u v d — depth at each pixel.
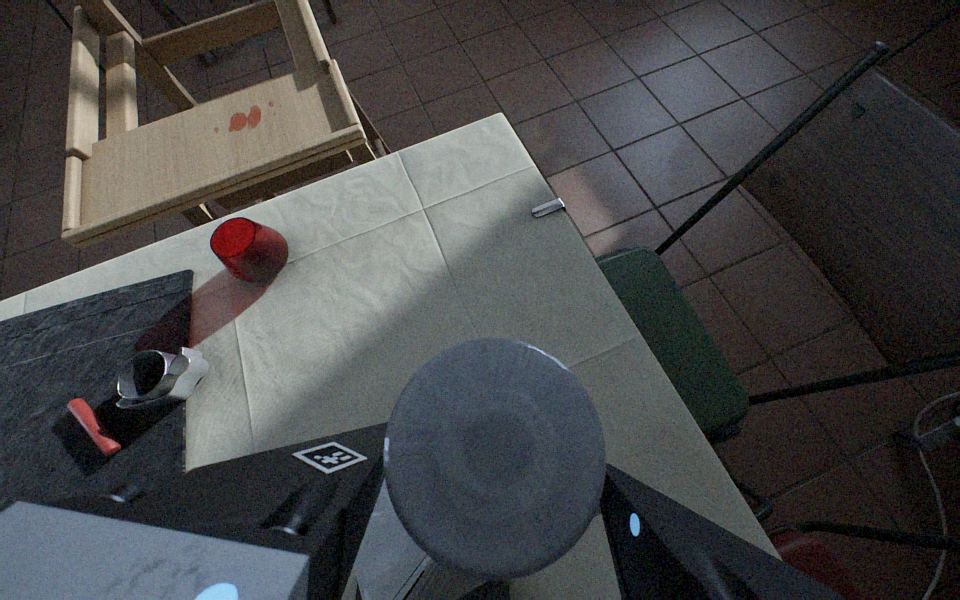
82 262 1.379
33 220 1.477
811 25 1.570
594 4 1.732
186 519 0.055
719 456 0.980
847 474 0.941
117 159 0.541
